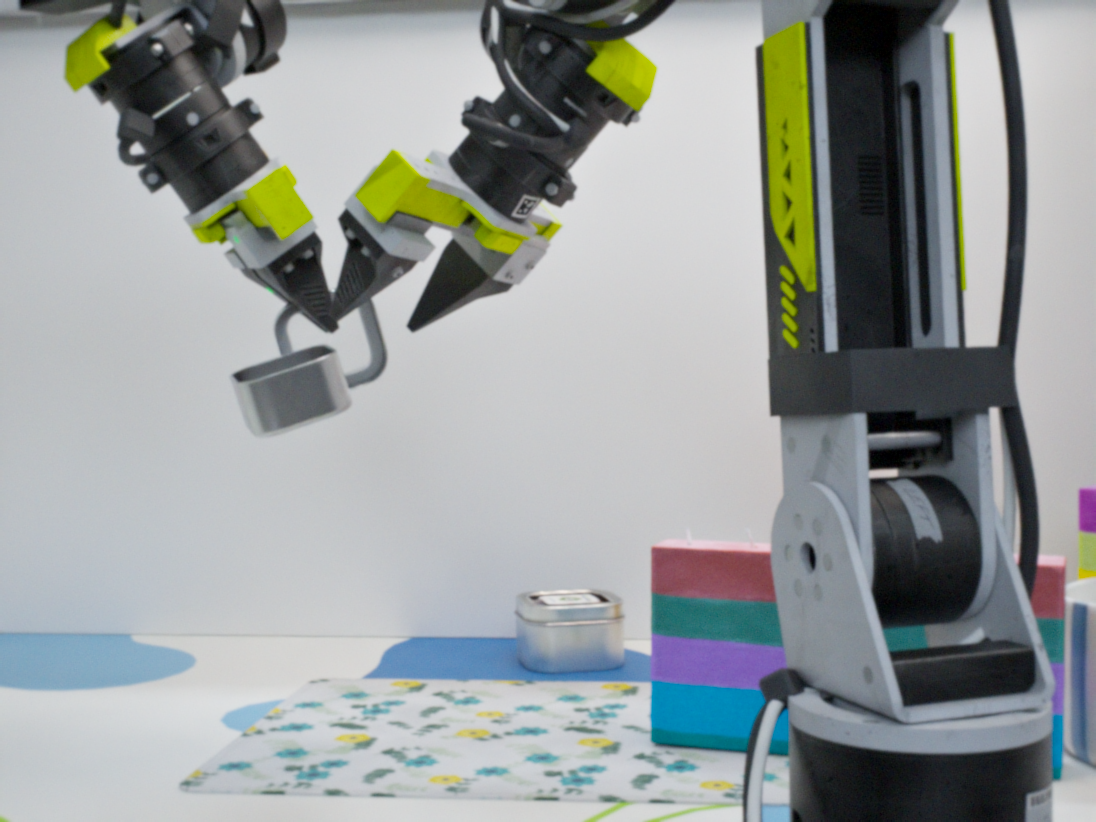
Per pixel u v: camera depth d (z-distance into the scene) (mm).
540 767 912
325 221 1319
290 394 872
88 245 1347
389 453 1321
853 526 555
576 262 1294
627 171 1285
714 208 1277
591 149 1288
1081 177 1240
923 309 610
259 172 882
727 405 1284
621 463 1297
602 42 819
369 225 818
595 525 1302
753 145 1271
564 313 1297
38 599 1367
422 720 1029
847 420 556
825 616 565
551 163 851
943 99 591
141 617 1356
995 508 578
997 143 1247
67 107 1343
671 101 1278
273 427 872
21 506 1365
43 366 1357
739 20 1268
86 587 1361
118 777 911
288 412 873
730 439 1285
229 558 1344
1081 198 1241
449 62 1299
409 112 1306
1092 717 894
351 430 1325
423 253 839
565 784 877
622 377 1293
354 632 1333
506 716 1037
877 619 539
